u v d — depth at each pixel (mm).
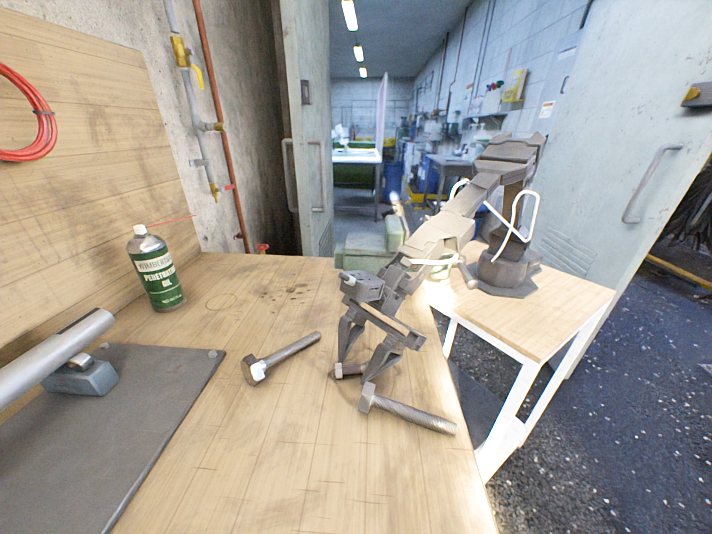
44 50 418
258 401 385
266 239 1449
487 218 3298
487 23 3588
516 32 2815
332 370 435
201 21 775
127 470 298
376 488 293
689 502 1007
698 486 1052
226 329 520
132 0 602
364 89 10713
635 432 1237
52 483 287
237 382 413
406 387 407
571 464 1117
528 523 949
